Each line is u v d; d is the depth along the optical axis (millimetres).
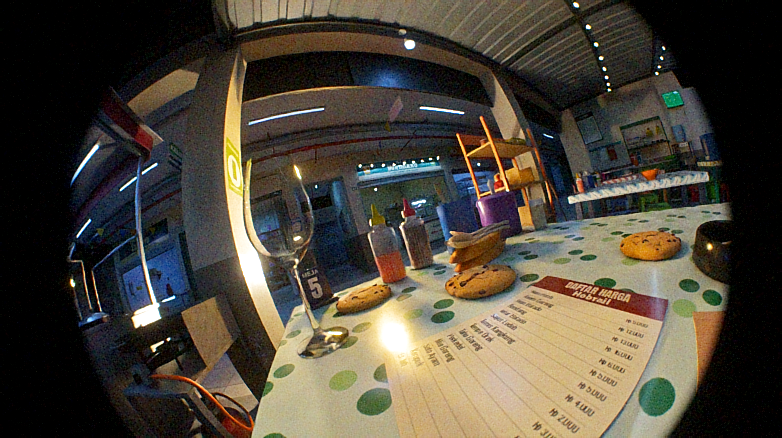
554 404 52
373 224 384
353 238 5021
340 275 5236
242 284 702
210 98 574
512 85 2065
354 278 4280
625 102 1354
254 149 2384
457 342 140
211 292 623
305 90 1044
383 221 388
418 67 1486
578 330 90
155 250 2081
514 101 1803
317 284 362
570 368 67
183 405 305
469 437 56
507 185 1301
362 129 3156
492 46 1327
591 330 82
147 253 1926
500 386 81
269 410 88
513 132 1871
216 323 493
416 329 183
